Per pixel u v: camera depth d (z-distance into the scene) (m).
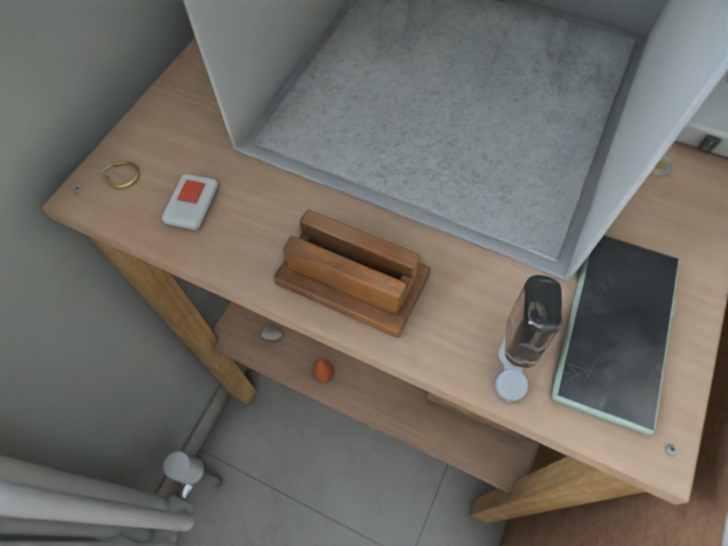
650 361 0.392
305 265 0.402
